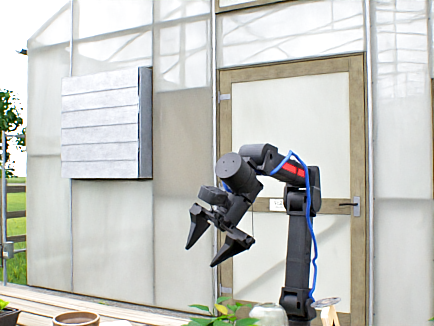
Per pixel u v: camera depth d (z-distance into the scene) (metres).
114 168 4.196
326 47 3.470
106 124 4.240
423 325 3.132
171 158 4.106
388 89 3.260
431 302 3.111
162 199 4.147
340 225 3.425
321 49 3.488
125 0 4.370
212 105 3.919
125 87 4.143
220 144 3.890
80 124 4.393
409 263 3.183
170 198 4.107
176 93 4.088
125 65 4.358
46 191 4.838
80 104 4.398
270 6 3.683
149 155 4.190
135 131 4.089
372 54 3.313
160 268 4.152
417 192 3.165
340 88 3.433
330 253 3.457
